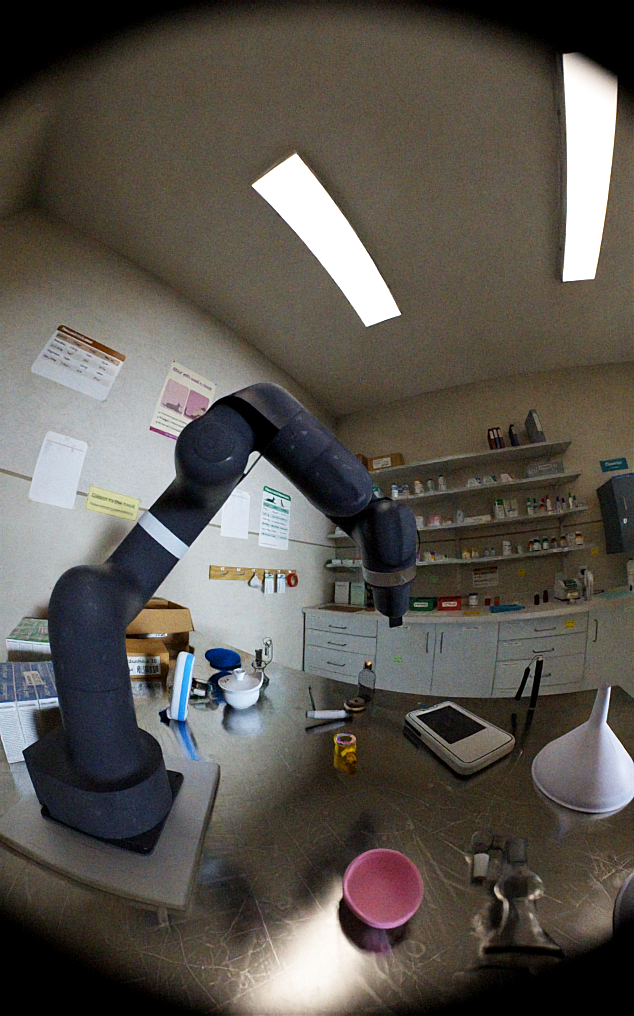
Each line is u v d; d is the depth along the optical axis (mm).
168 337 1140
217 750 254
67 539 696
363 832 117
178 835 83
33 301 442
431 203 601
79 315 665
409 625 1449
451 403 2084
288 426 264
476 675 1114
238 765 228
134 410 995
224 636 1282
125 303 869
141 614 661
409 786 182
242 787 184
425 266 1007
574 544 1198
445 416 2099
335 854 91
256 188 562
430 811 131
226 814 133
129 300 885
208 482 224
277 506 1833
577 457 1330
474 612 1281
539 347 1340
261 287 1244
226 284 1188
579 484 1299
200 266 1016
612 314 709
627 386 1002
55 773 63
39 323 504
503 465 1723
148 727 262
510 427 1569
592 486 1223
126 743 123
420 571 1952
